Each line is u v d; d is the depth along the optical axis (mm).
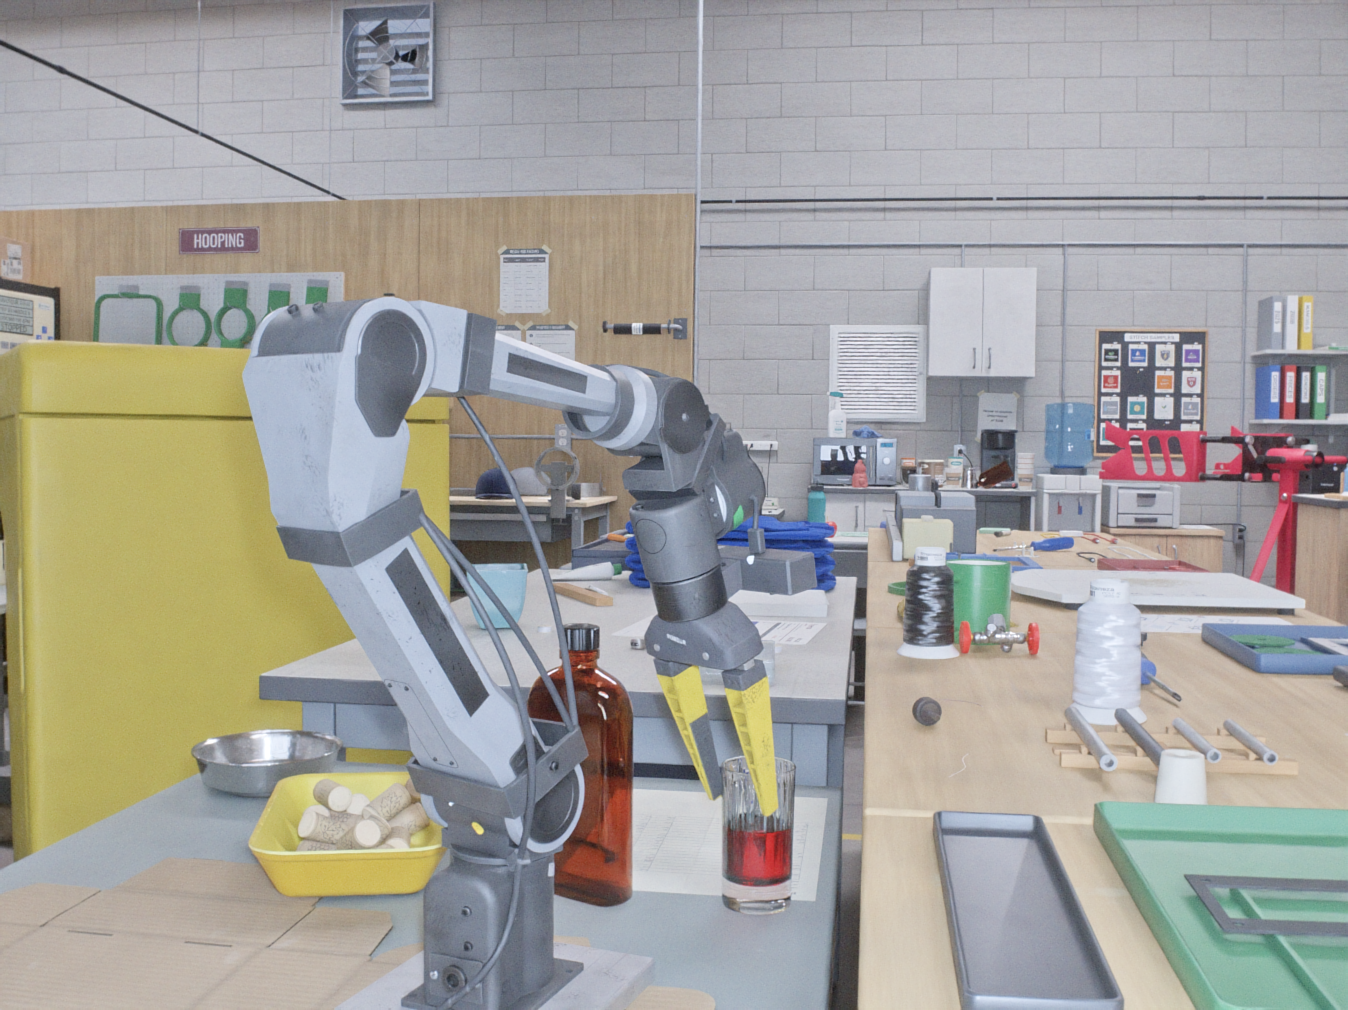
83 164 8200
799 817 1228
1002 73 7363
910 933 621
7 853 3434
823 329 7573
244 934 907
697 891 1021
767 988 838
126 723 2325
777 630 1901
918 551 1446
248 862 1072
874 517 6984
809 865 1087
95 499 2286
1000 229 7404
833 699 1403
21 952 861
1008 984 554
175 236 5844
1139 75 7254
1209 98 7206
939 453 7511
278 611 2481
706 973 862
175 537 2367
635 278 5549
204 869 1043
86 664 2283
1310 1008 526
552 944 794
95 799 2296
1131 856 678
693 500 901
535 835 757
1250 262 7214
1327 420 6908
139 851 1093
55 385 2242
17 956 854
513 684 688
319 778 1193
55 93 8209
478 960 741
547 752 760
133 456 2321
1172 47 7221
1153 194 7272
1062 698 1207
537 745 756
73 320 5936
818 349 7583
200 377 2386
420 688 718
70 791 2271
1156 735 1013
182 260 5844
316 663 1578
